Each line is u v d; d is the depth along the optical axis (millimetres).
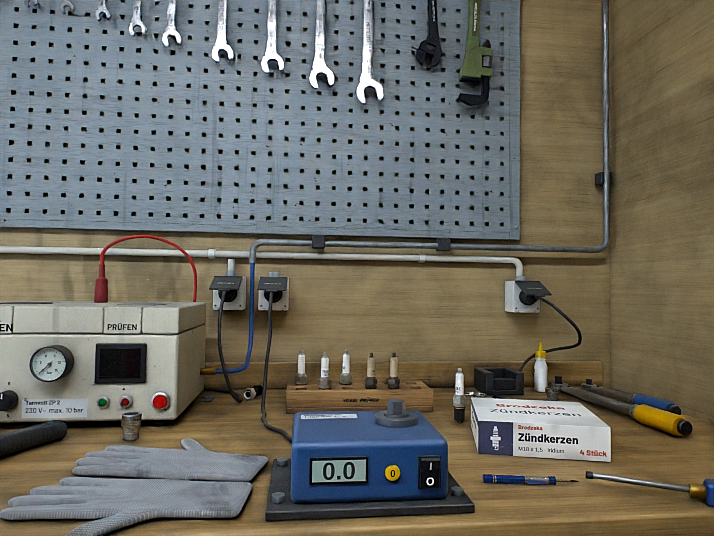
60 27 1154
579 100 1311
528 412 781
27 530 489
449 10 1262
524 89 1295
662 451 755
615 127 1290
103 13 1166
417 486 542
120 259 1166
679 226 1065
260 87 1201
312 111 1213
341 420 620
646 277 1164
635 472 667
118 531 489
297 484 528
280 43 1210
